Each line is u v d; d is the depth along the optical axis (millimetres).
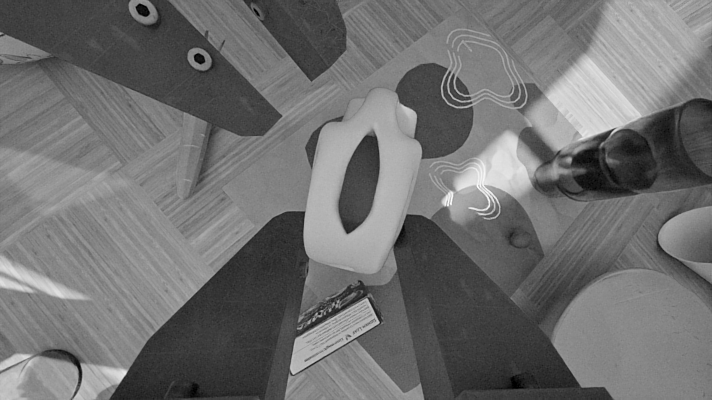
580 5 334
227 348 60
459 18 341
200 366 56
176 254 249
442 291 78
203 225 257
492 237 300
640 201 340
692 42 281
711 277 297
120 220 246
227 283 75
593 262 315
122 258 242
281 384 67
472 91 327
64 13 55
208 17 291
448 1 344
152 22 61
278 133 282
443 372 61
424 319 76
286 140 282
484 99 327
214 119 75
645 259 327
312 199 81
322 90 297
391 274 276
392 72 314
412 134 126
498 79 335
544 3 362
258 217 265
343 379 254
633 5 297
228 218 261
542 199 317
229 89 74
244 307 69
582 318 291
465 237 295
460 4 346
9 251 229
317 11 80
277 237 94
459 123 317
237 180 268
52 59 259
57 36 56
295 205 272
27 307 224
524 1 364
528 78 343
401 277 107
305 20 79
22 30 53
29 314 224
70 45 57
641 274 243
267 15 85
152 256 246
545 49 356
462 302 75
